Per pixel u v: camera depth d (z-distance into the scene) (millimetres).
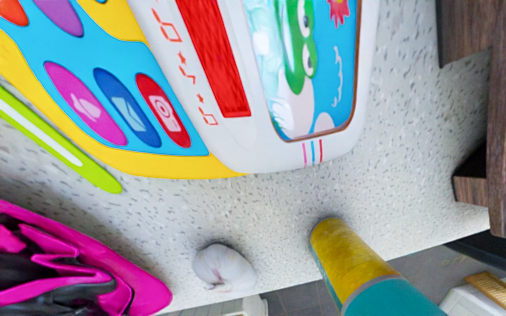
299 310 1447
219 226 161
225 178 142
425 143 165
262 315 1052
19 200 138
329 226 162
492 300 1627
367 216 190
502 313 1608
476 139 177
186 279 188
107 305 149
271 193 153
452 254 1483
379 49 128
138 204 144
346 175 160
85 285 124
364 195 175
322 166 151
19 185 134
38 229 119
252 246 178
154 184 138
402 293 88
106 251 134
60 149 123
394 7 122
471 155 184
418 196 193
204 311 774
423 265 1477
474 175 172
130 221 150
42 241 114
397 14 124
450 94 152
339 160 152
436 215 216
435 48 136
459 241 750
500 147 140
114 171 133
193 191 143
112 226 150
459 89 152
